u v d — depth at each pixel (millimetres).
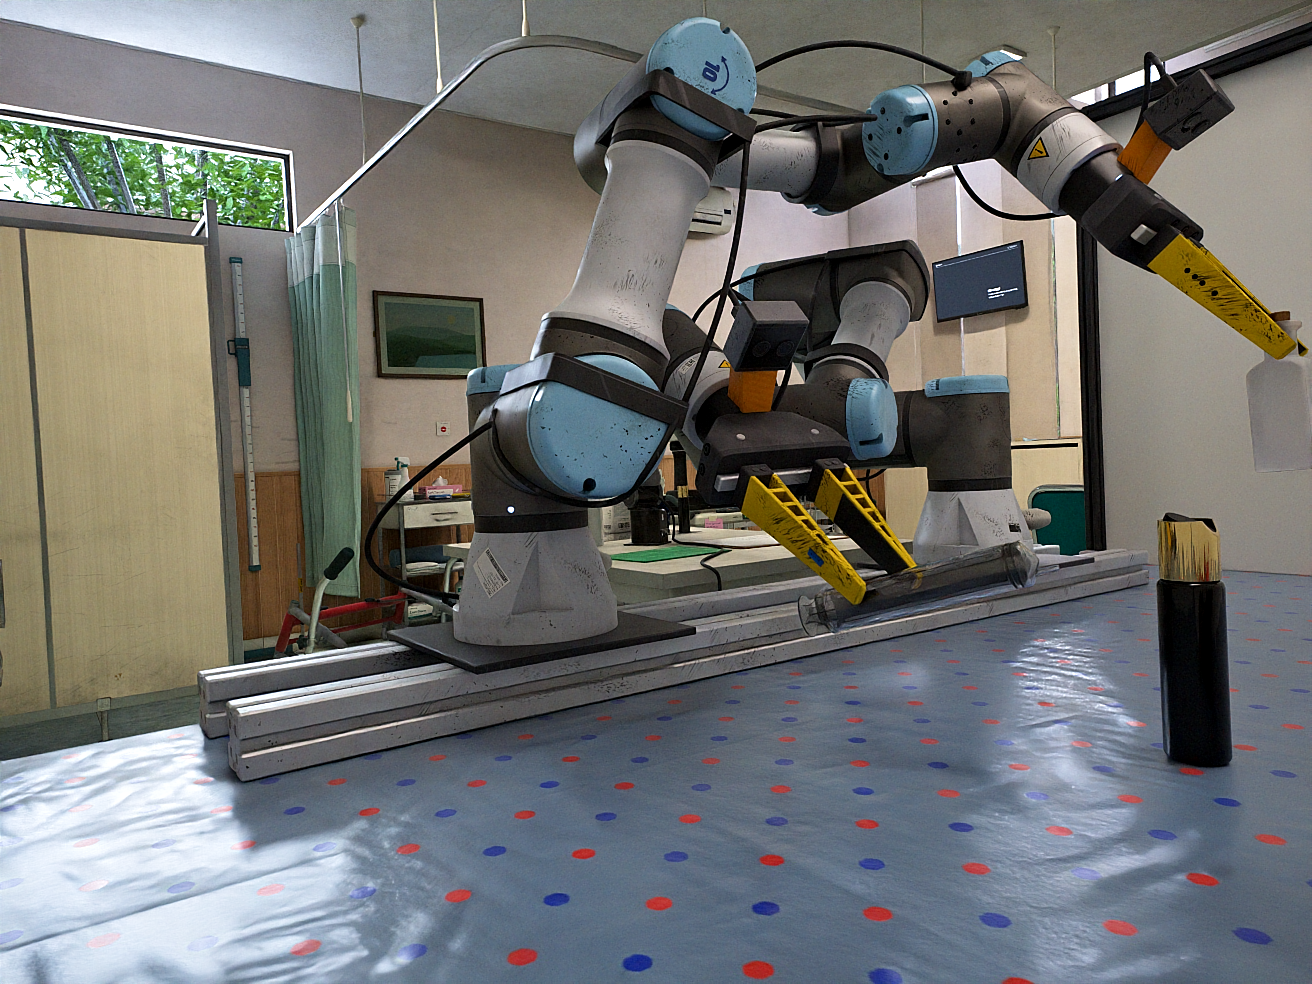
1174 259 633
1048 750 522
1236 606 936
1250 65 1136
